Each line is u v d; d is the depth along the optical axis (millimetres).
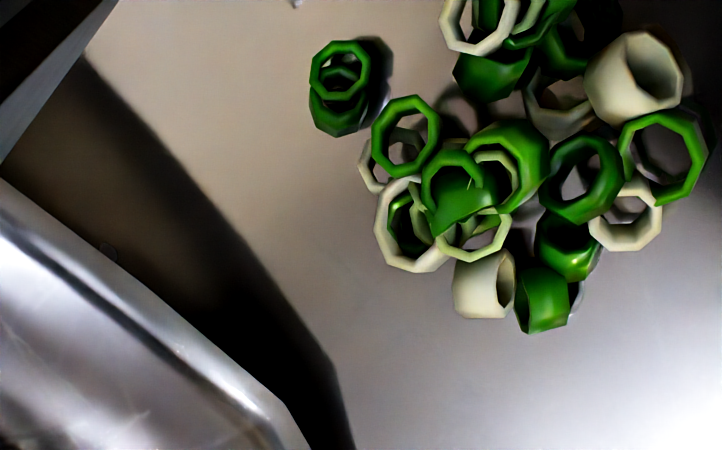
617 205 119
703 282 118
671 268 119
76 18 51
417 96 114
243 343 132
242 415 124
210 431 124
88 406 125
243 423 124
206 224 131
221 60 128
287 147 127
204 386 123
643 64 115
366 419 129
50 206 136
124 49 131
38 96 59
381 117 114
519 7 112
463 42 112
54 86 66
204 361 123
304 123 127
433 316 126
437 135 114
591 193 111
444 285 125
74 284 121
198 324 133
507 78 115
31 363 124
